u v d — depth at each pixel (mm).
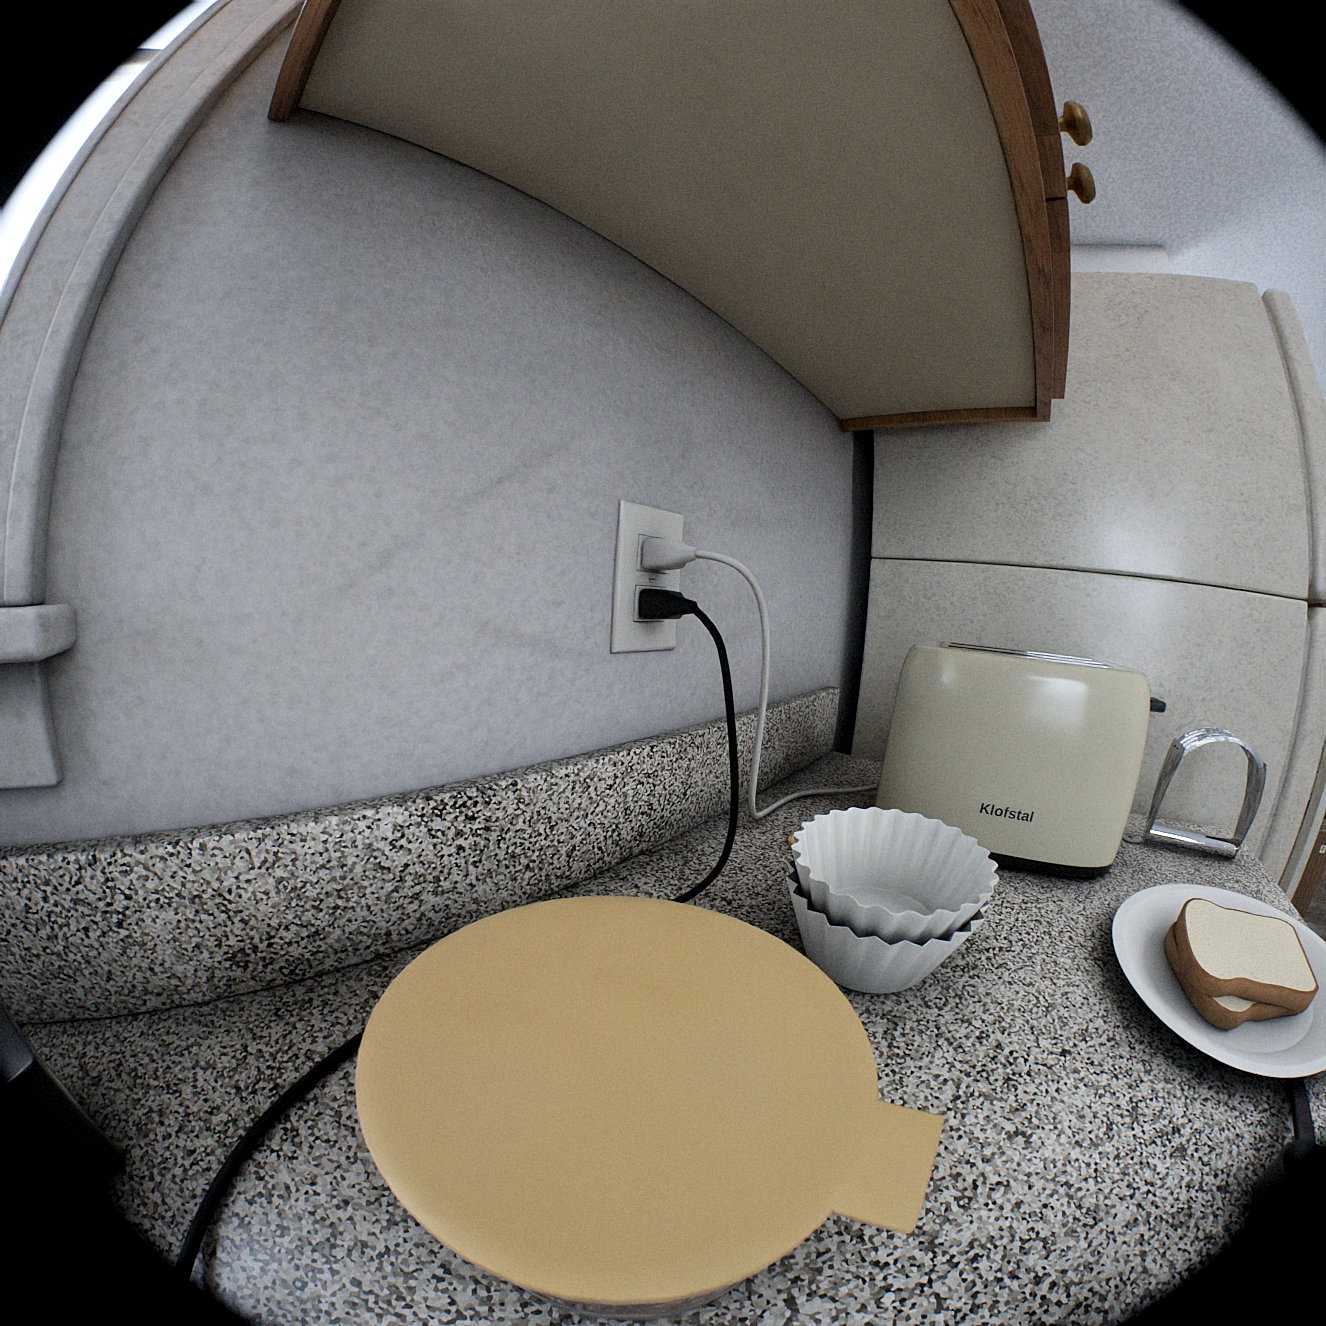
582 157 183
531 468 270
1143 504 395
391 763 221
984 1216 60
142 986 80
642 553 345
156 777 119
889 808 393
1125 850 311
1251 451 271
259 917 142
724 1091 75
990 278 248
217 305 107
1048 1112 98
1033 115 94
